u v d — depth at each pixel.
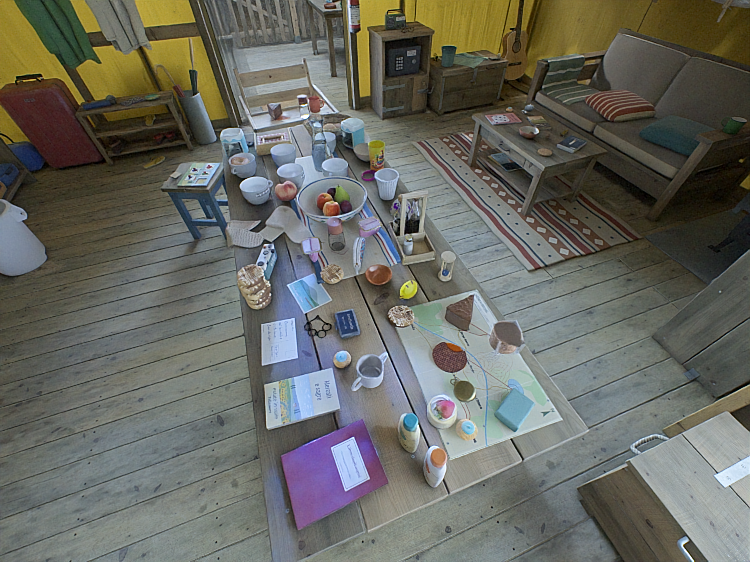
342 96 4.238
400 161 3.182
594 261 2.287
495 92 3.875
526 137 2.483
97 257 2.382
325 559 1.278
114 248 2.442
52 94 2.752
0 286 2.221
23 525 1.361
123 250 2.426
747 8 2.374
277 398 0.901
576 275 2.206
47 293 2.169
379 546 1.301
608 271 2.225
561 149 2.397
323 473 0.780
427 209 2.697
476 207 2.682
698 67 2.555
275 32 5.591
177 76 3.245
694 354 1.701
